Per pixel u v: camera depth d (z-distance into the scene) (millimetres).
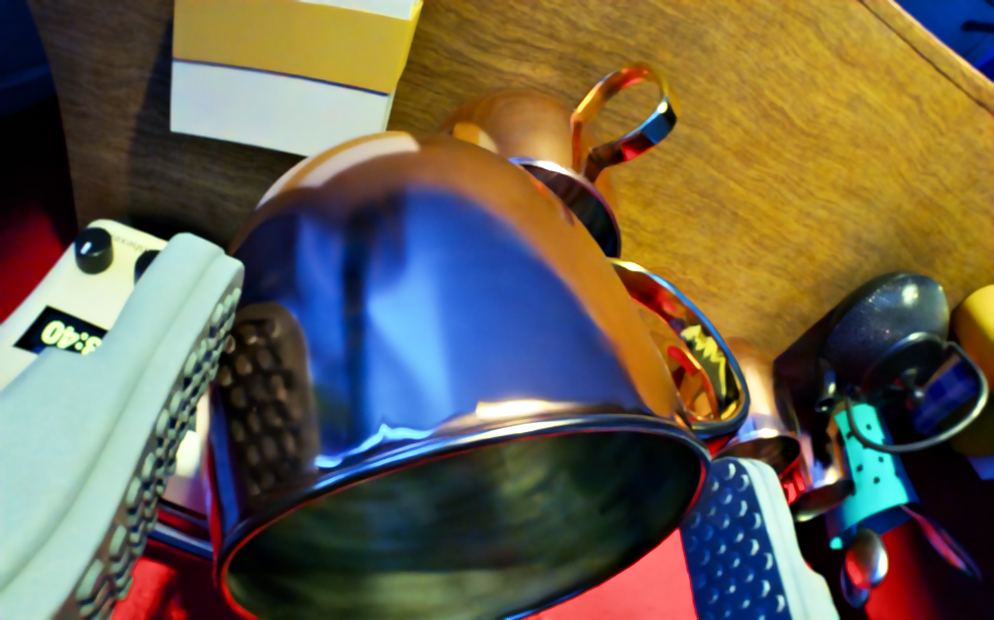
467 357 60
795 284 352
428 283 66
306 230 76
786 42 233
